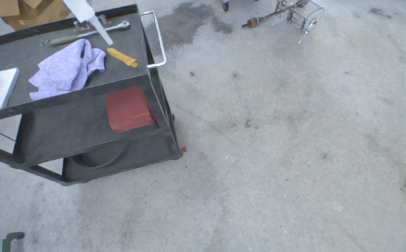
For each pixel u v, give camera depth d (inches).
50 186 50.57
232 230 43.14
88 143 34.97
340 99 58.01
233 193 46.97
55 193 49.59
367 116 54.69
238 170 49.61
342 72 63.03
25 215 47.33
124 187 49.29
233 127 55.66
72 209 47.40
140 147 48.46
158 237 43.37
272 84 62.33
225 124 56.30
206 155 52.10
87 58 25.05
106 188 49.44
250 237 42.25
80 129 36.55
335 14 78.08
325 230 41.92
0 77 25.55
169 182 49.22
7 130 60.26
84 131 36.27
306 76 63.10
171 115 50.86
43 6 79.52
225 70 66.49
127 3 91.75
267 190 46.79
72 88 23.21
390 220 41.88
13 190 50.63
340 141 51.59
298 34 73.33
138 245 42.82
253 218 44.04
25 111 23.05
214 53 70.92
